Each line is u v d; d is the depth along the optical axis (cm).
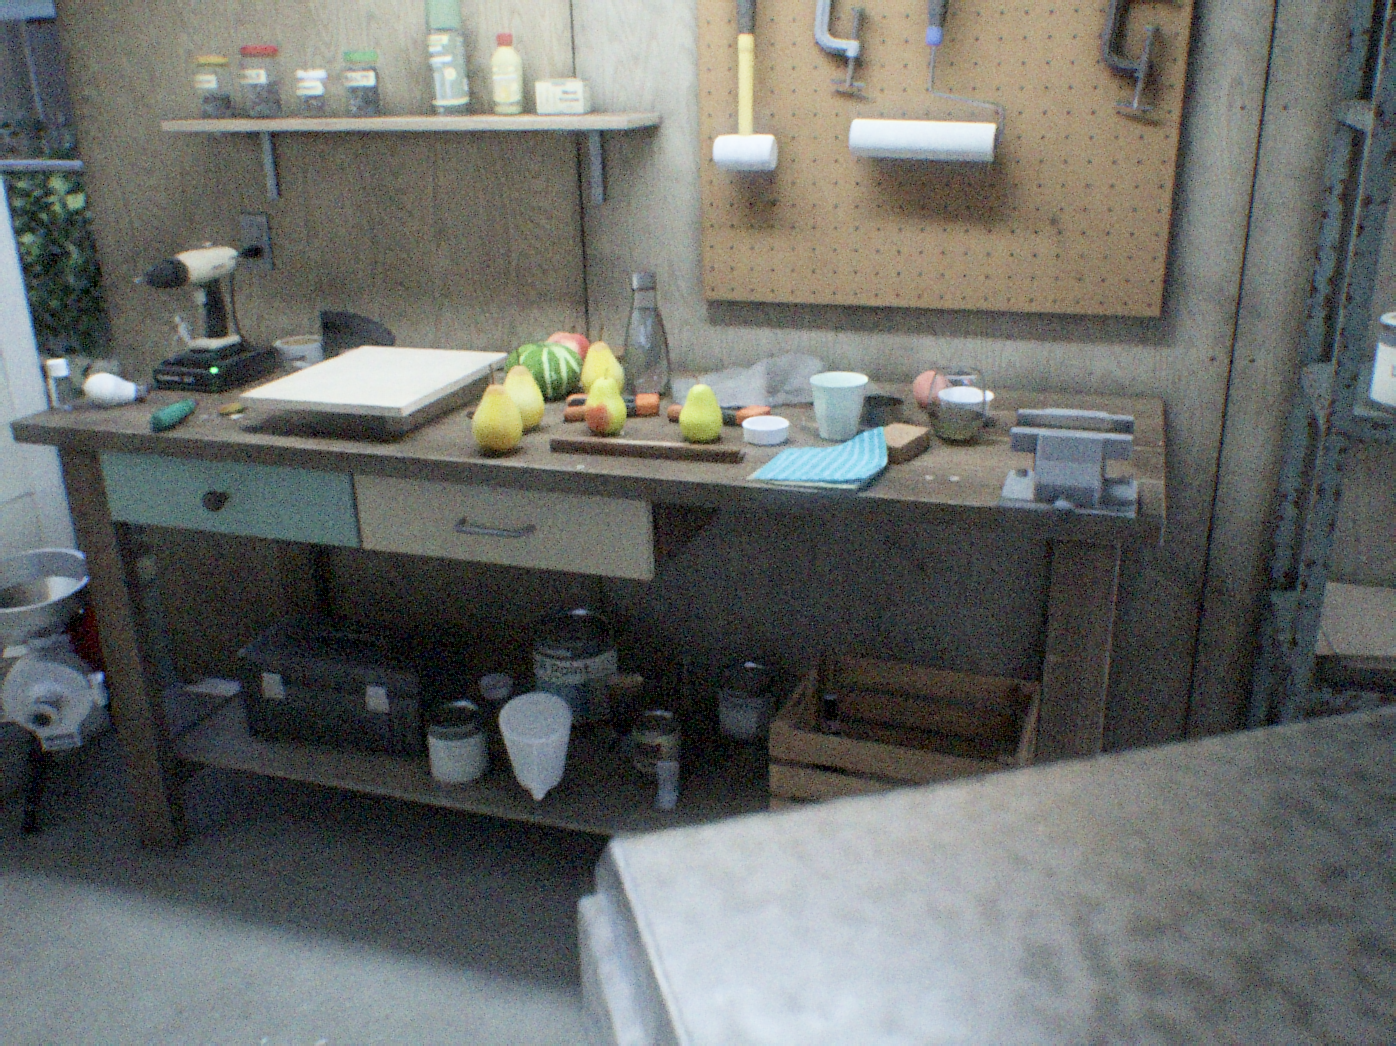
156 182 269.4
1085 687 177.5
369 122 229.7
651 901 75.7
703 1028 65.8
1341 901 74.4
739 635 260.6
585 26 228.7
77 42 264.2
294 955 220.0
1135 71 198.4
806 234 225.8
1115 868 77.8
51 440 217.7
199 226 269.7
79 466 224.3
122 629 234.3
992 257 216.8
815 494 175.5
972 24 205.6
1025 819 83.0
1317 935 71.6
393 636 251.9
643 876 78.1
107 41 261.8
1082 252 211.9
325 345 250.9
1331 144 194.2
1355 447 210.8
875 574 246.3
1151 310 211.4
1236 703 231.8
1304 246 203.2
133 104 264.8
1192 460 219.9
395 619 288.1
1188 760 89.4
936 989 68.1
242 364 238.9
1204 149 203.2
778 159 223.0
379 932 225.3
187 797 268.3
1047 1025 65.5
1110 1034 64.8
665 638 266.6
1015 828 82.0
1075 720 179.7
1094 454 152.3
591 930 87.9
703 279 234.8
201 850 250.1
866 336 231.2
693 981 69.1
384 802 264.9
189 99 260.1
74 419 219.4
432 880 239.3
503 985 211.7
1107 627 173.6
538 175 241.2
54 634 237.1
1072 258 212.7
